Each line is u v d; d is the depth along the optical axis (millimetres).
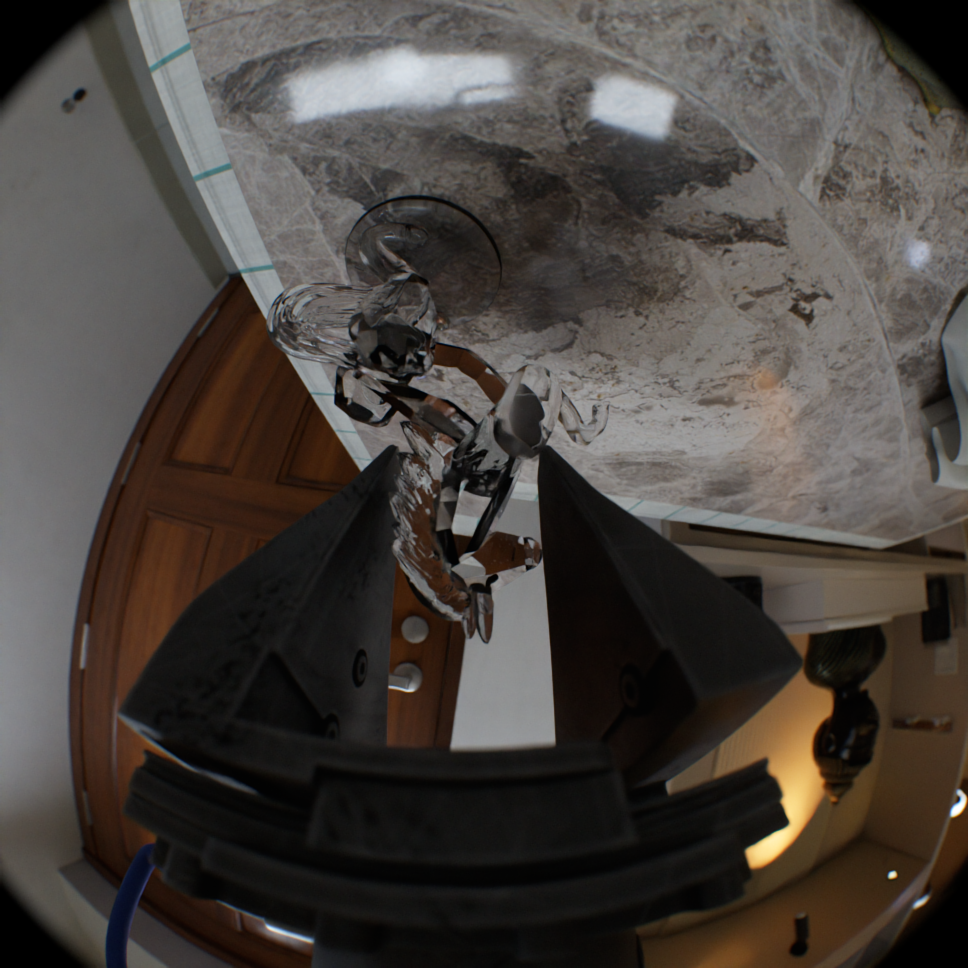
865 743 359
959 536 459
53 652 368
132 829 288
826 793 518
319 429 685
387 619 83
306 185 75
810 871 377
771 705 682
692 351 125
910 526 228
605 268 99
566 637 72
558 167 68
